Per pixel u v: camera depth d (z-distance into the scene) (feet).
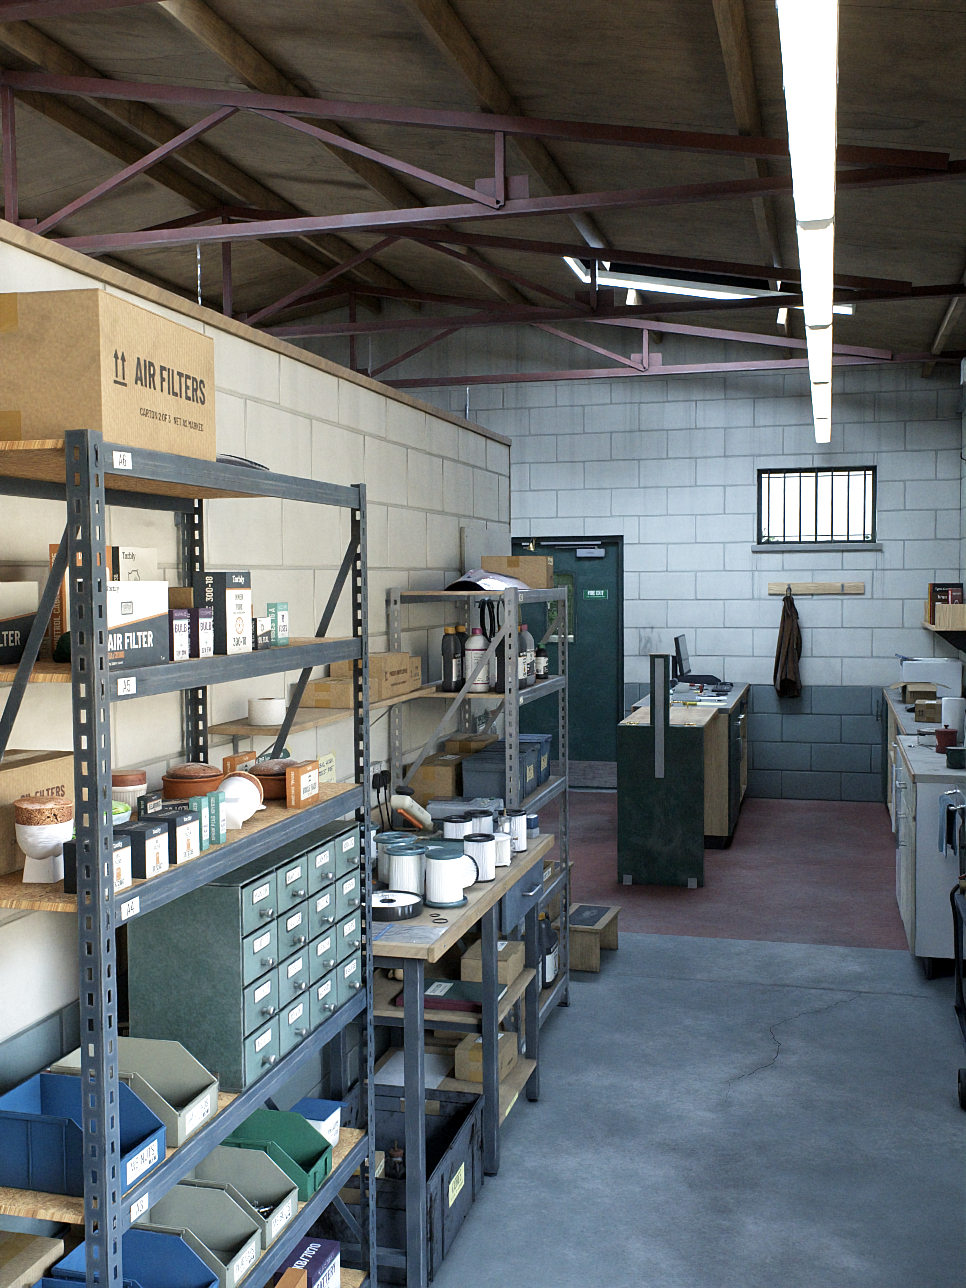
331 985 9.077
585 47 15.075
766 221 19.724
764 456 32.777
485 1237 11.268
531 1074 14.113
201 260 29.503
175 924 7.788
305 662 8.547
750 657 33.153
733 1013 16.952
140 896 6.514
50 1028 8.399
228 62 16.568
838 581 32.479
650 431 33.488
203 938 7.745
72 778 7.388
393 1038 14.510
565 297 23.423
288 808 8.707
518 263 28.281
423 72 16.911
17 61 19.229
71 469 6.043
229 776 8.289
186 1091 7.506
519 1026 14.550
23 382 6.497
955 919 15.273
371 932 9.791
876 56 13.922
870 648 32.373
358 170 21.100
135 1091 7.049
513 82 16.695
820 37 7.813
